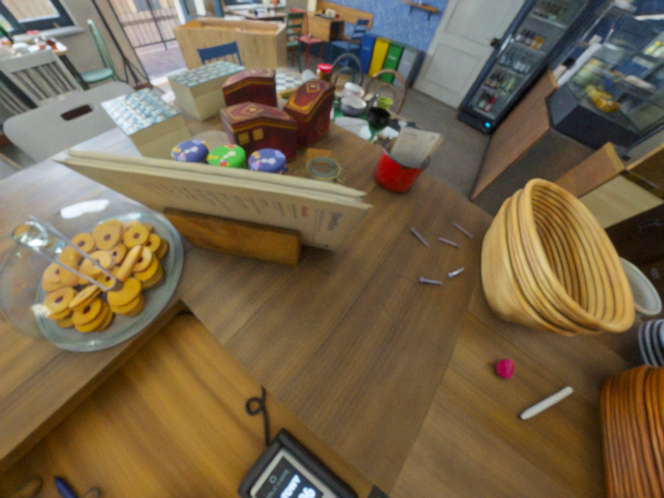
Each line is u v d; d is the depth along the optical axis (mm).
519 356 294
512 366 260
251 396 304
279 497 217
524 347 302
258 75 425
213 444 264
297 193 151
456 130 2781
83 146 438
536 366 288
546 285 219
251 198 172
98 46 1706
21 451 185
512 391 266
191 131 499
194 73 487
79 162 148
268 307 300
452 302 333
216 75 487
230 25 1778
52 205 342
